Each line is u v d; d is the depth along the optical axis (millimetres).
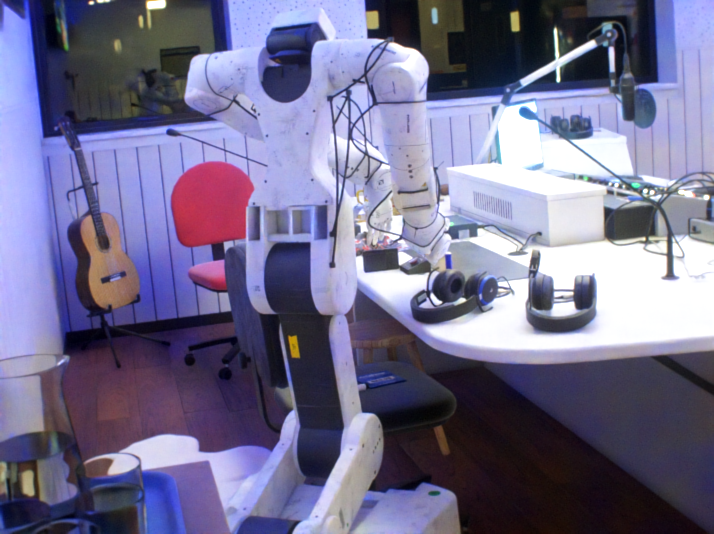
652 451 3106
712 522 2797
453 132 5828
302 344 2249
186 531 1250
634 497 3104
